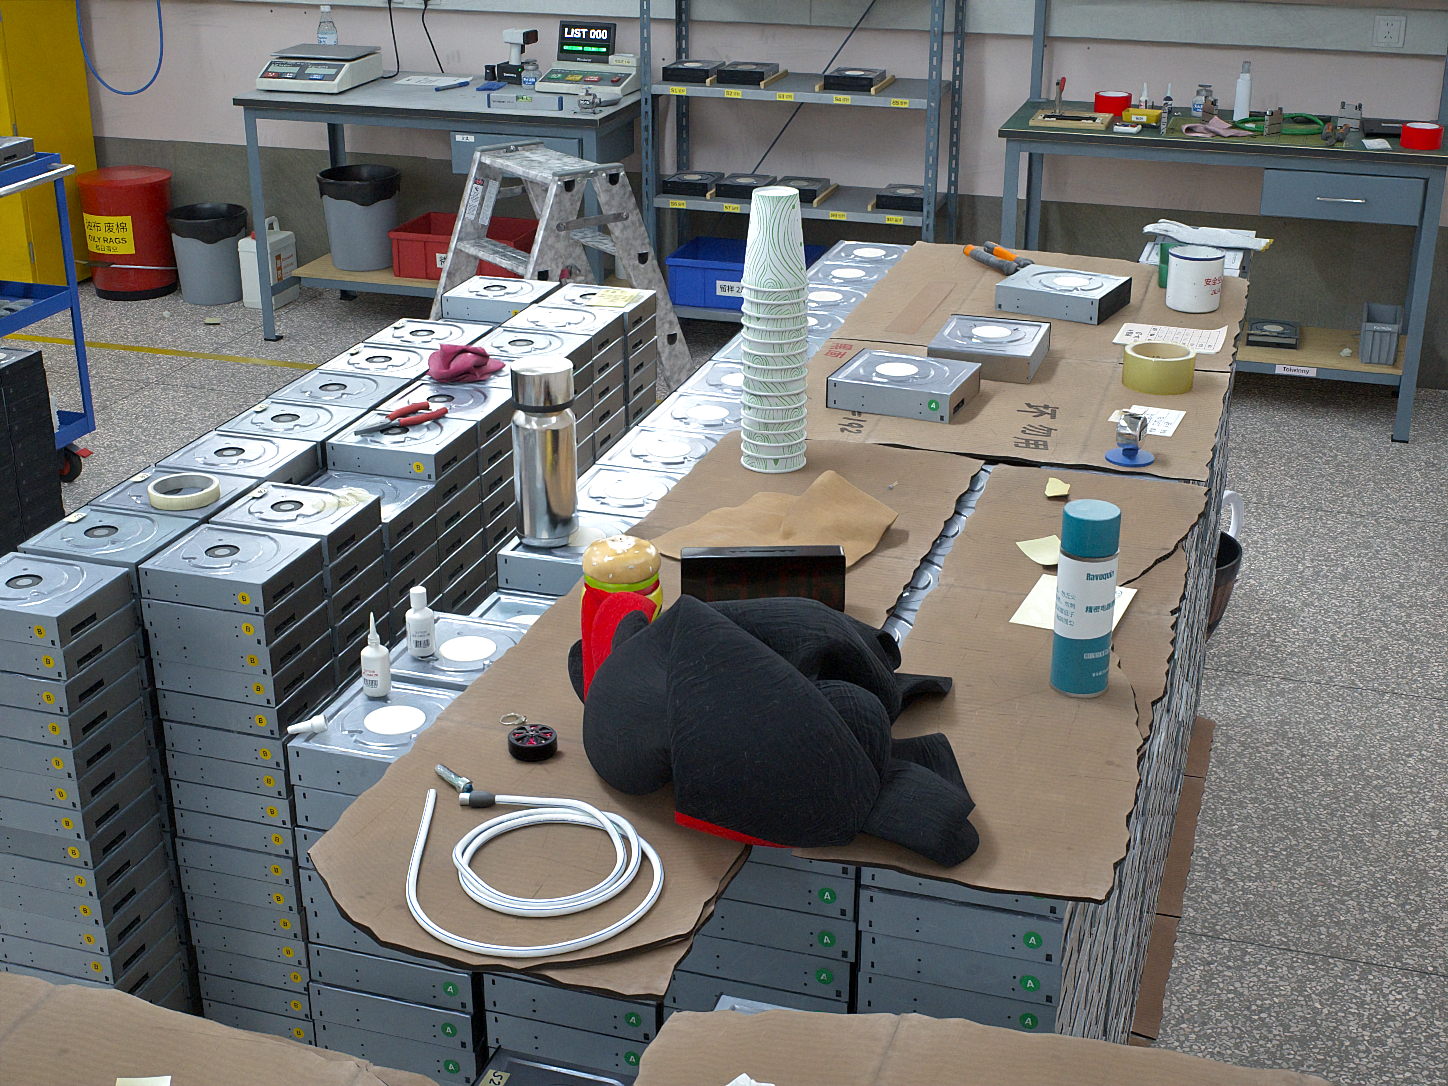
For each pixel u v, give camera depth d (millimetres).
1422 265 5148
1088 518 1726
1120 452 2397
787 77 5871
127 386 5801
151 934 2456
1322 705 3899
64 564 2328
